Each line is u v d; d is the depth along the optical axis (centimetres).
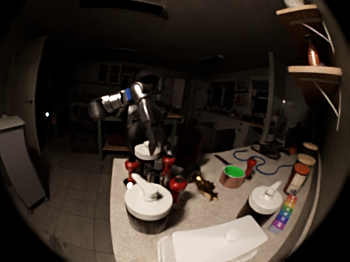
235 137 278.7
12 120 28.7
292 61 151.5
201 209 23.5
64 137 197.3
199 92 481.6
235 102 345.7
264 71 254.3
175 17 141.7
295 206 12.8
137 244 11.0
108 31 181.4
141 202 15.9
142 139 62.5
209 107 483.3
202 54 279.1
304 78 24.4
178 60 359.3
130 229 14.7
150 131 31.9
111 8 111.3
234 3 85.5
